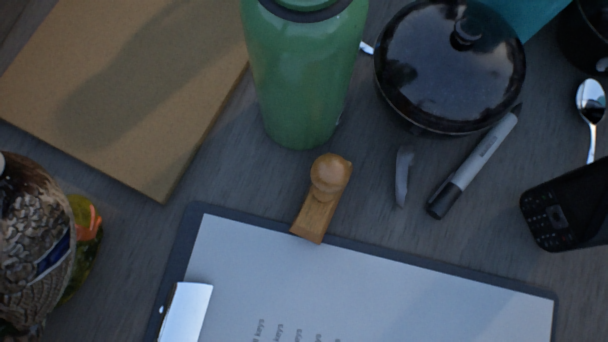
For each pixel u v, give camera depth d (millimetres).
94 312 348
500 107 312
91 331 345
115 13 404
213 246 359
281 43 225
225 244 359
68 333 344
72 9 404
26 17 415
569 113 399
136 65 391
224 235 361
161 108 381
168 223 367
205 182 377
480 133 392
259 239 361
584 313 354
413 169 383
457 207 375
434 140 362
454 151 388
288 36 221
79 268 336
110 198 372
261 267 355
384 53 323
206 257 356
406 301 350
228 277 353
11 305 283
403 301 350
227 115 393
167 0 408
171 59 393
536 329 346
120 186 375
